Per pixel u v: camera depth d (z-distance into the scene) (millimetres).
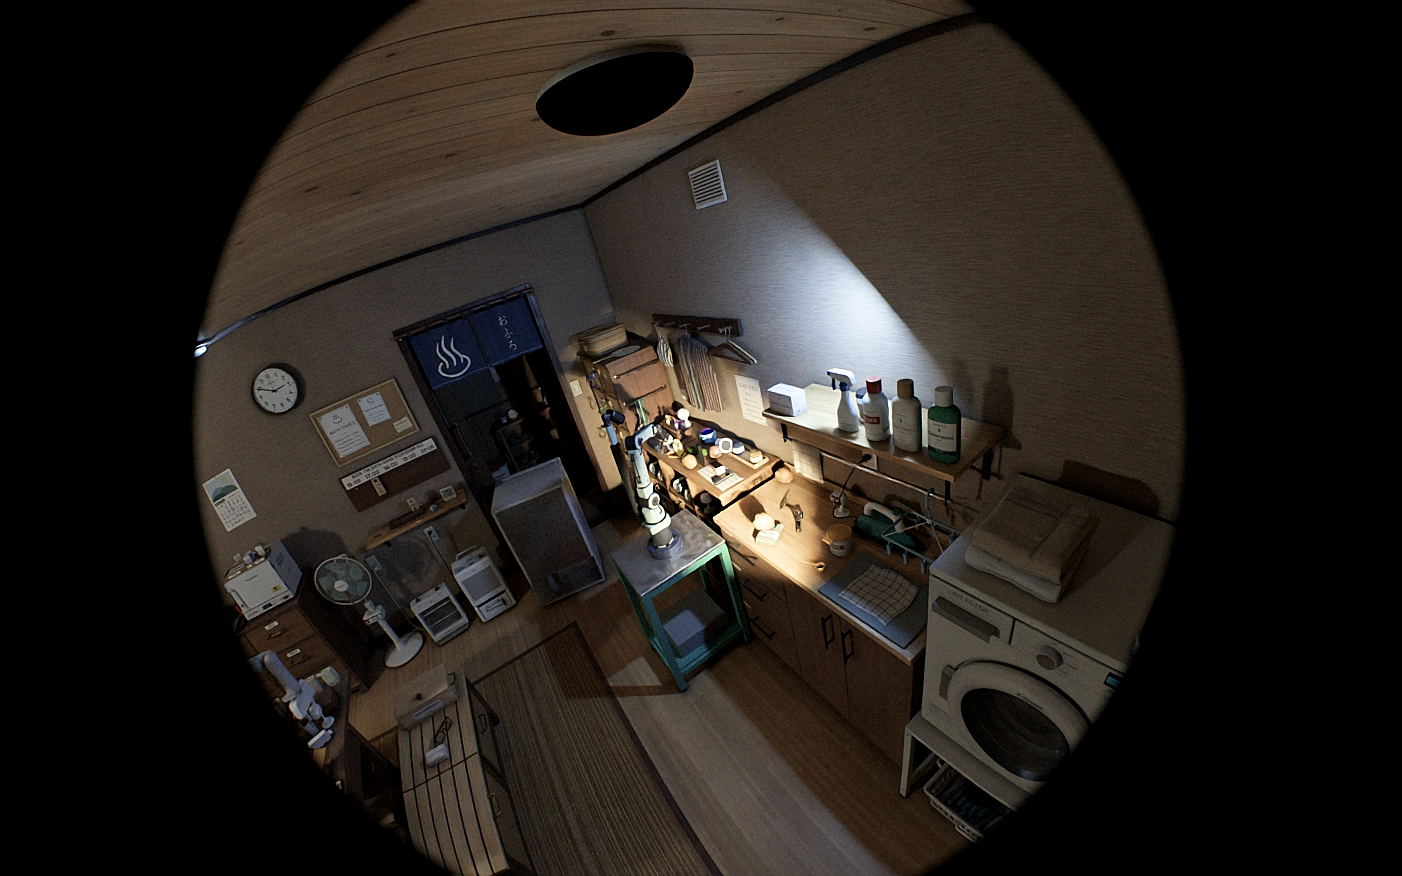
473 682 2570
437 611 2940
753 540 1867
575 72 745
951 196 1069
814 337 1733
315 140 621
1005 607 865
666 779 1830
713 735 1969
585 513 4031
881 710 1515
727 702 2105
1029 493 976
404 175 1054
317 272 1924
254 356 2266
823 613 1592
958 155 1005
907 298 1317
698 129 1676
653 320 2879
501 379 4588
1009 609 858
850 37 940
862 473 1825
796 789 1663
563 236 3100
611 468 3745
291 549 2591
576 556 2991
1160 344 778
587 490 4407
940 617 1058
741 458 2352
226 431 2244
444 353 2807
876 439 1324
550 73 755
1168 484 849
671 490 2820
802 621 1774
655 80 793
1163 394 807
